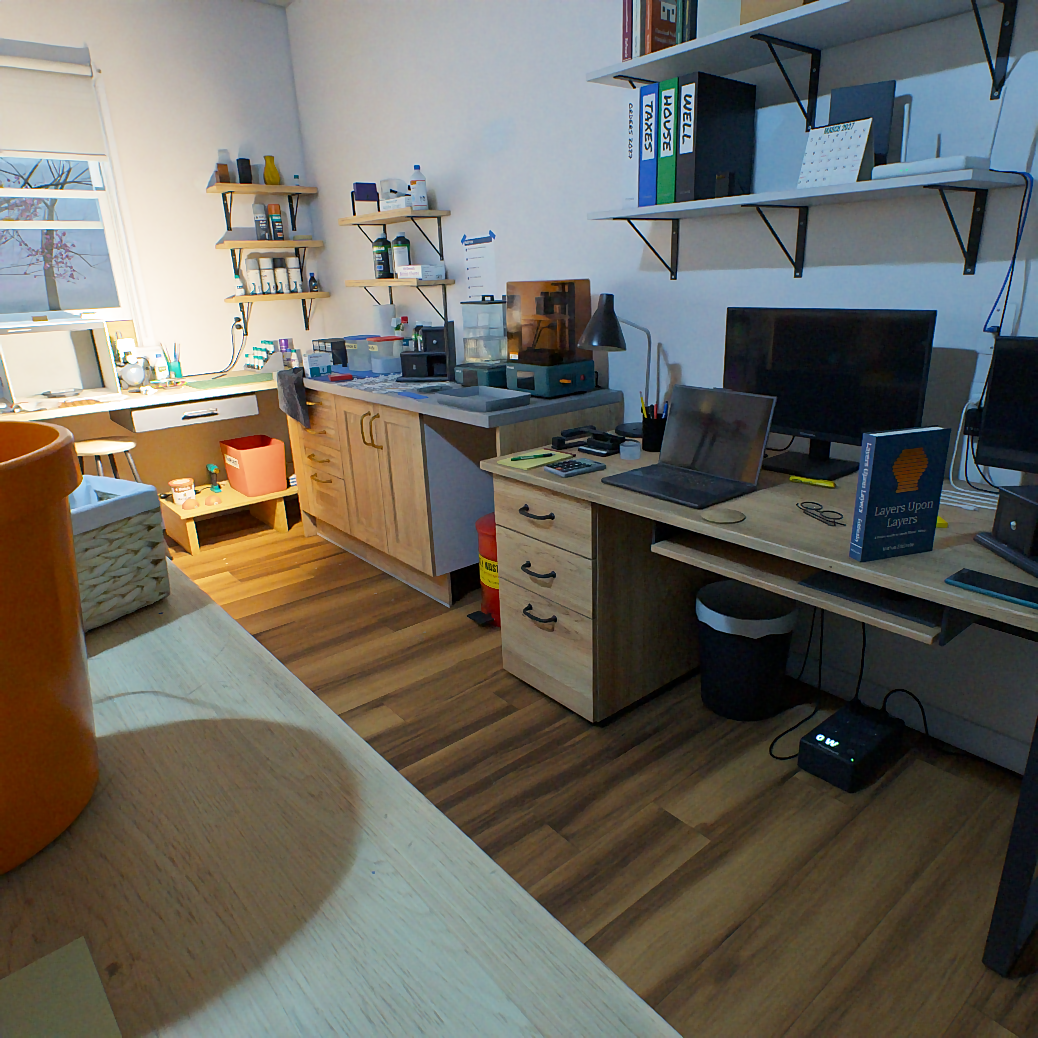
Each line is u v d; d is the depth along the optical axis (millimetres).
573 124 2512
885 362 1727
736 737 2072
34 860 507
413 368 2993
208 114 3694
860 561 1346
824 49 1833
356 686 2406
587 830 1753
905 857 1638
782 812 1785
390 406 2790
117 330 3513
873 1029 1277
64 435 506
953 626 1305
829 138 1662
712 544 1743
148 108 3527
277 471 3800
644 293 2451
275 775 584
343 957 425
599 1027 381
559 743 2077
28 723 481
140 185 3579
